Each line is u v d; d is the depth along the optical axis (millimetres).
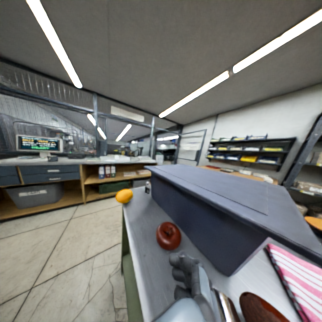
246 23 543
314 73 814
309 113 955
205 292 74
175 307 62
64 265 614
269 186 272
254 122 1322
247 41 627
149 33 626
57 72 1038
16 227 853
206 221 196
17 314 429
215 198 170
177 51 724
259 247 136
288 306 150
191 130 2364
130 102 1583
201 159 2111
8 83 1242
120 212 1160
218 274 183
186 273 112
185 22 559
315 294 161
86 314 443
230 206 147
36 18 595
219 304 121
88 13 554
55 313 439
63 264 619
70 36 680
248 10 495
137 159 1556
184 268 109
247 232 137
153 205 395
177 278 112
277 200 182
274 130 1161
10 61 927
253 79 926
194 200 218
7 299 467
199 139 2152
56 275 565
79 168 1092
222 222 167
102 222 986
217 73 890
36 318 423
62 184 1249
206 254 207
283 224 115
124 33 637
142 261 194
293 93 1037
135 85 1149
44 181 946
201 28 580
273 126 1168
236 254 156
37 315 431
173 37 637
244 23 544
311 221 244
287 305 151
